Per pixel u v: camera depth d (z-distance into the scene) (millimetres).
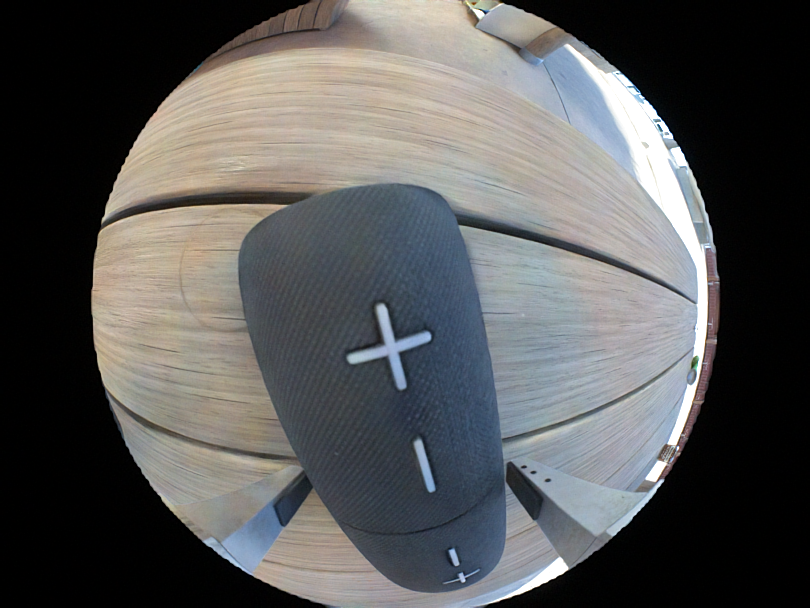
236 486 108
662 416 290
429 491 56
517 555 178
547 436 169
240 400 113
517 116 161
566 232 170
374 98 130
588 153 187
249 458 116
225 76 97
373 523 58
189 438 109
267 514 51
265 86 110
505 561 173
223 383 110
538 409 164
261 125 112
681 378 339
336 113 124
